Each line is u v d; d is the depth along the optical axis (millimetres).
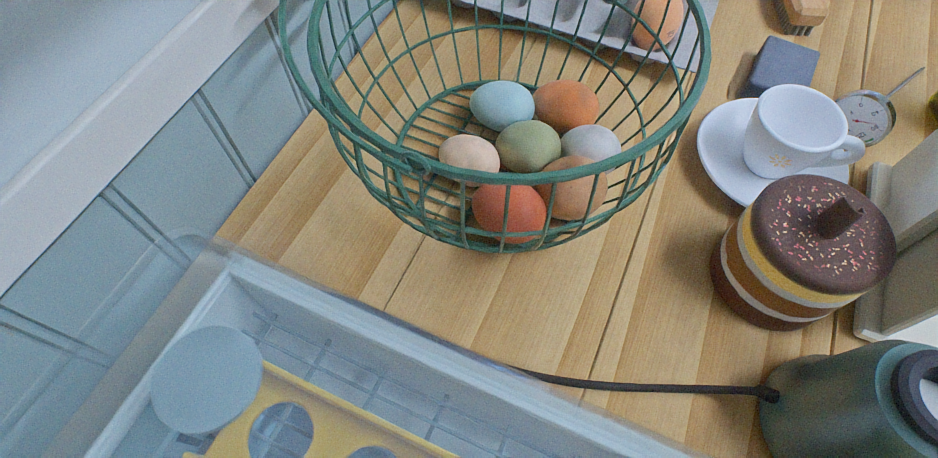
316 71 291
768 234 319
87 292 318
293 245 399
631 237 403
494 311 374
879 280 305
